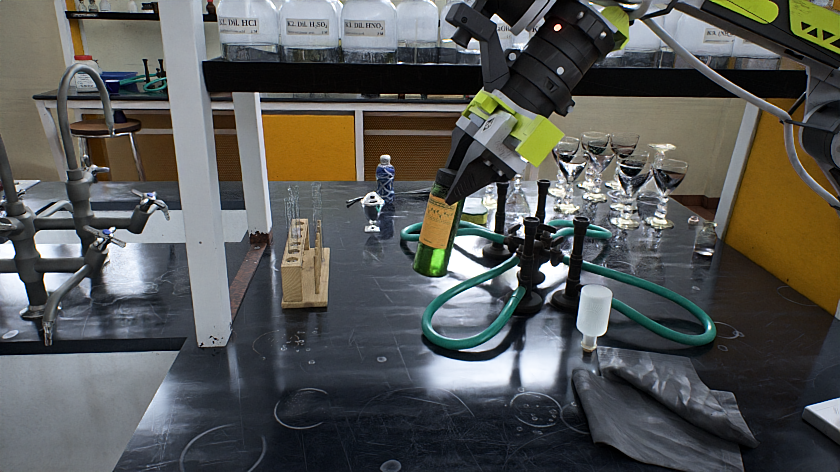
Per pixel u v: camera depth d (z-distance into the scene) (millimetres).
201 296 742
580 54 465
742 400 684
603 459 589
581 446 606
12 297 877
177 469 563
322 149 2936
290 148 2920
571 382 709
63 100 900
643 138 3656
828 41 436
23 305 855
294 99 2776
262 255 1043
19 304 857
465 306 883
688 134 3671
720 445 609
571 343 792
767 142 1038
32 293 819
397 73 689
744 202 1104
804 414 651
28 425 810
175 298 886
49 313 710
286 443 600
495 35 463
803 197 952
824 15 430
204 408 648
